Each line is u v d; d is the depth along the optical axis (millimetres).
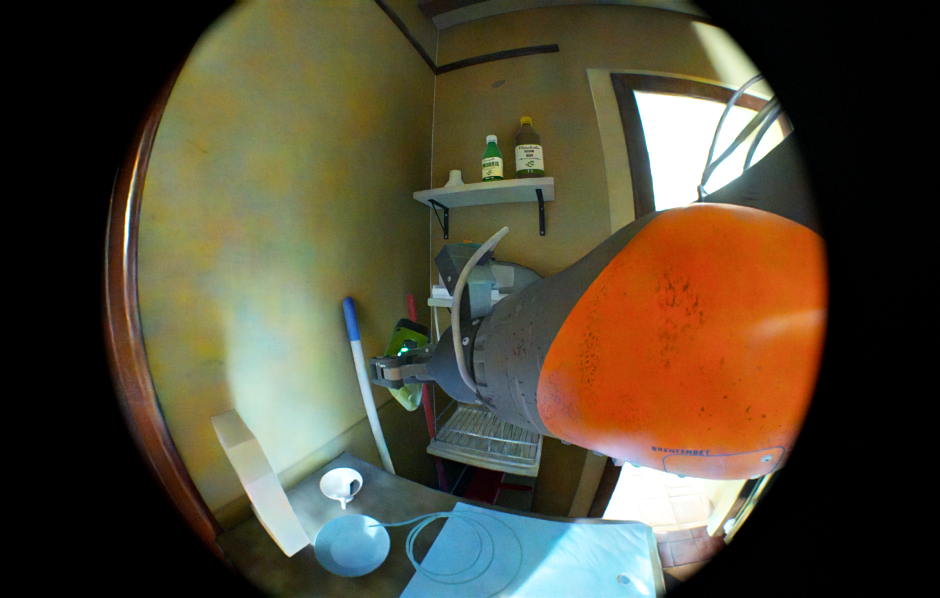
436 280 933
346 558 208
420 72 761
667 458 60
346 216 532
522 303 135
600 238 719
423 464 871
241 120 257
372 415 539
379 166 625
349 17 390
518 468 582
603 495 720
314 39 330
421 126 813
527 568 210
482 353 143
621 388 71
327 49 372
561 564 207
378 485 383
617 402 73
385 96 602
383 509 324
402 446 742
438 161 900
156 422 139
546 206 774
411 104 735
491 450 666
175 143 166
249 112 266
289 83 319
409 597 164
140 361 136
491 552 245
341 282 529
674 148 2037
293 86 330
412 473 789
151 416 135
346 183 520
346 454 462
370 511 315
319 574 169
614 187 685
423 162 848
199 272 237
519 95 765
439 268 220
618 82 608
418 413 852
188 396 204
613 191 687
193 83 154
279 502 185
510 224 822
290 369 394
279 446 342
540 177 675
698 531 555
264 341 346
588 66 654
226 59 186
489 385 136
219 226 263
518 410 122
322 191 457
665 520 730
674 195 3362
